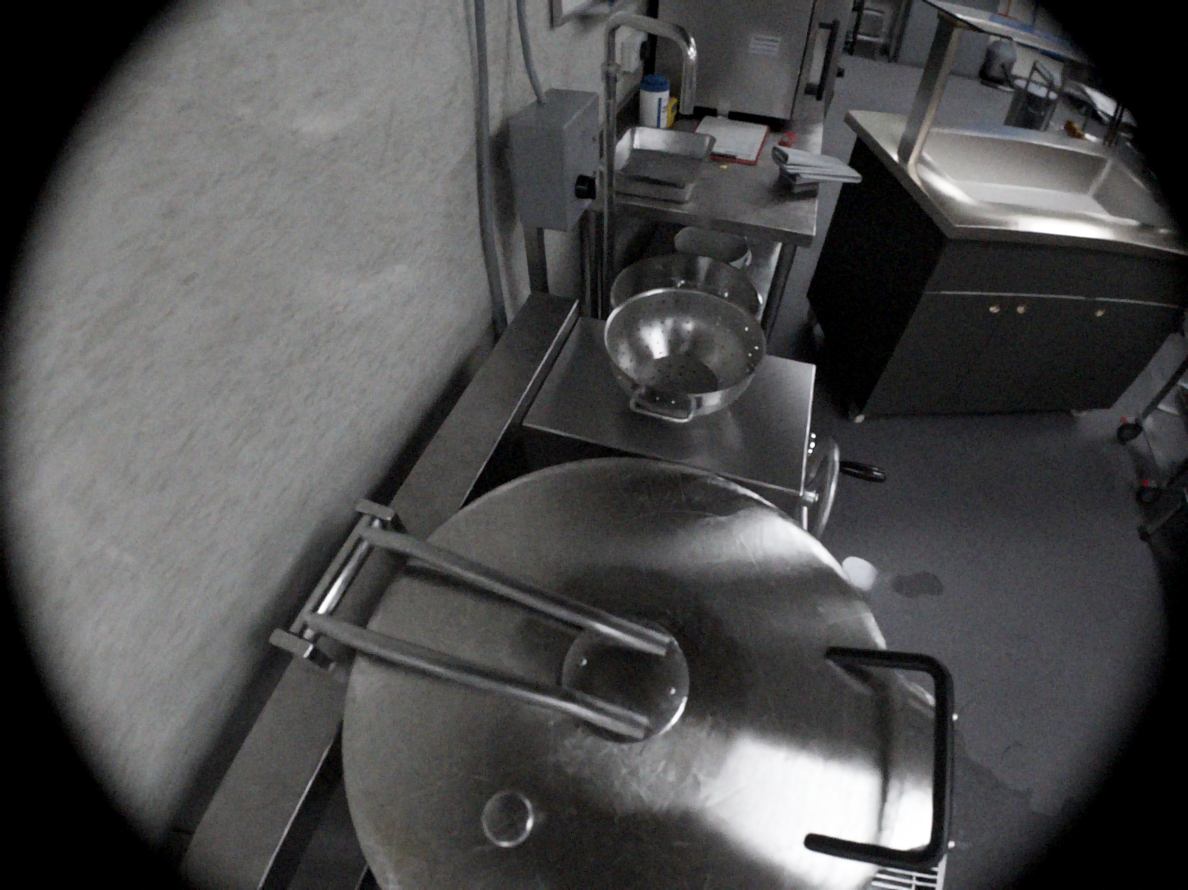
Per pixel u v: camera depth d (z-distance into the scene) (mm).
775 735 487
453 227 888
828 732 492
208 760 600
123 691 469
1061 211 1368
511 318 1208
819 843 426
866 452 1966
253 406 579
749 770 467
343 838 976
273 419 613
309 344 641
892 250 1649
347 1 537
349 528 810
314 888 892
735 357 860
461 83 794
